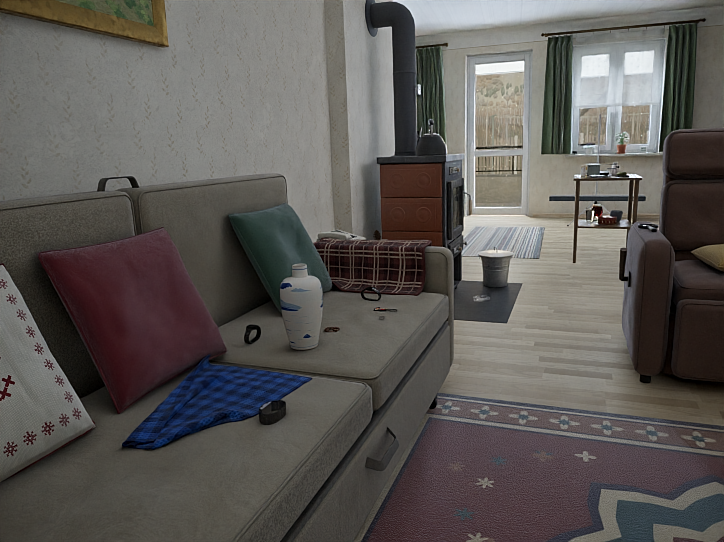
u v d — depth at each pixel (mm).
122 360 1305
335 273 2451
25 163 1512
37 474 1052
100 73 1737
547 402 2218
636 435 1929
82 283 1305
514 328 3127
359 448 1387
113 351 1298
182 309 1530
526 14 6688
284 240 2123
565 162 7518
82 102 1678
